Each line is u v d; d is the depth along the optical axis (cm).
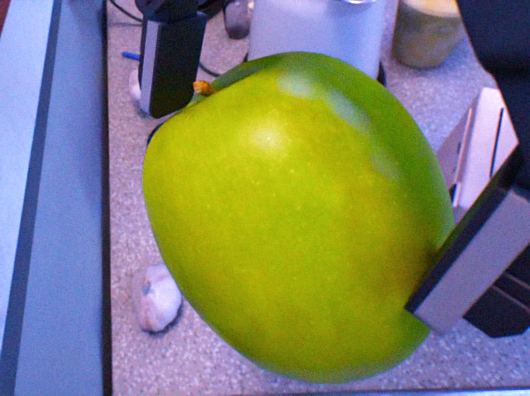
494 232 5.9
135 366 37.1
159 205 10.6
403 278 8.2
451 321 6.7
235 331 9.6
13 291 27.2
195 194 9.5
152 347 37.7
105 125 61.3
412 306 7.2
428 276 6.9
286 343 8.8
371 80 10.5
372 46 38.4
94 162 51.6
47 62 43.6
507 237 5.8
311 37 37.0
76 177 44.0
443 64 47.2
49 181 37.0
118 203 49.0
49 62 44.2
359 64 39.0
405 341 8.6
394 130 9.2
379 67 47.5
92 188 48.4
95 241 45.1
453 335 31.6
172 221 10.1
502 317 6.4
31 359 27.4
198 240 9.5
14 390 24.8
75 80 51.9
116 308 41.0
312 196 8.3
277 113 9.2
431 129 42.7
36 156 35.5
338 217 8.1
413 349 9.1
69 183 41.6
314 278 8.2
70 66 51.2
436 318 6.9
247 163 8.9
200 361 35.8
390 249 8.1
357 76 10.3
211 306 9.7
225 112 9.9
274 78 10.1
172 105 13.4
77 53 55.7
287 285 8.4
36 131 36.8
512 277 6.2
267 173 8.7
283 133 8.9
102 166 54.6
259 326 9.0
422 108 44.5
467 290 6.4
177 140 10.4
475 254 6.2
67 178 41.4
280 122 9.1
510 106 5.3
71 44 53.9
